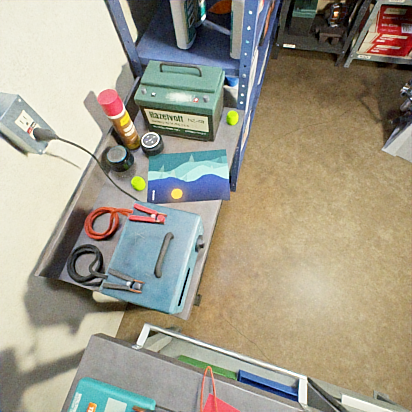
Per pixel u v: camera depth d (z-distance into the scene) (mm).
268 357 1263
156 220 635
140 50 872
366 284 1359
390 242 1436
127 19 836
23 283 664
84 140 767
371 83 1908
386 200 1536
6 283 613
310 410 471
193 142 907
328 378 1209
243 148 1628
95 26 703
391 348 1236
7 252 596
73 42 642
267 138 1787
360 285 1360
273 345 1282
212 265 1466
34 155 607
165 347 1159
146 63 875
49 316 796
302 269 1417
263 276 1419
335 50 1901
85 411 464
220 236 1532
